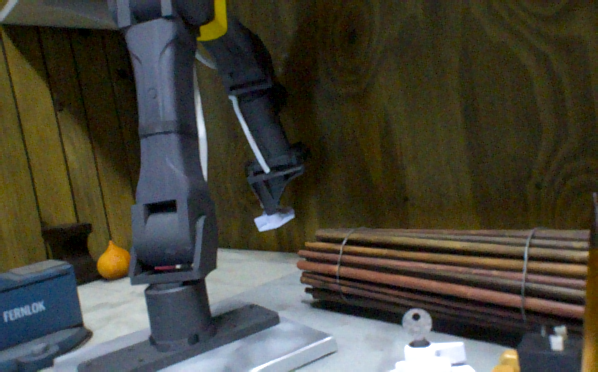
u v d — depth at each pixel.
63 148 1.288
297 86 0.932
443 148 0.730
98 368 0.484
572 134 0.605
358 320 0.565
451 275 0.461
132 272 0.517
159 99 0.529
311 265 0.605
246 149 1.081
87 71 1.331
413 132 0.763
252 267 0.946
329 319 0.583
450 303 0.467
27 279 0.637
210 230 0.526
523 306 0.411
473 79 0.681
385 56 0.778
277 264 0.936
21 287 0.632
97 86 1.345
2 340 0.616
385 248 0.548
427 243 0.497
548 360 0.337
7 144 1.199
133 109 1.407
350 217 0.888
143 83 0.538
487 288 0.445
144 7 0.548
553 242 0.411
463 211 0.724
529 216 0.657
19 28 1.234
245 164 1.093
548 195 0.636
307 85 0.912
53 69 1.276
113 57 1.380
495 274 0.429
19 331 0.628
